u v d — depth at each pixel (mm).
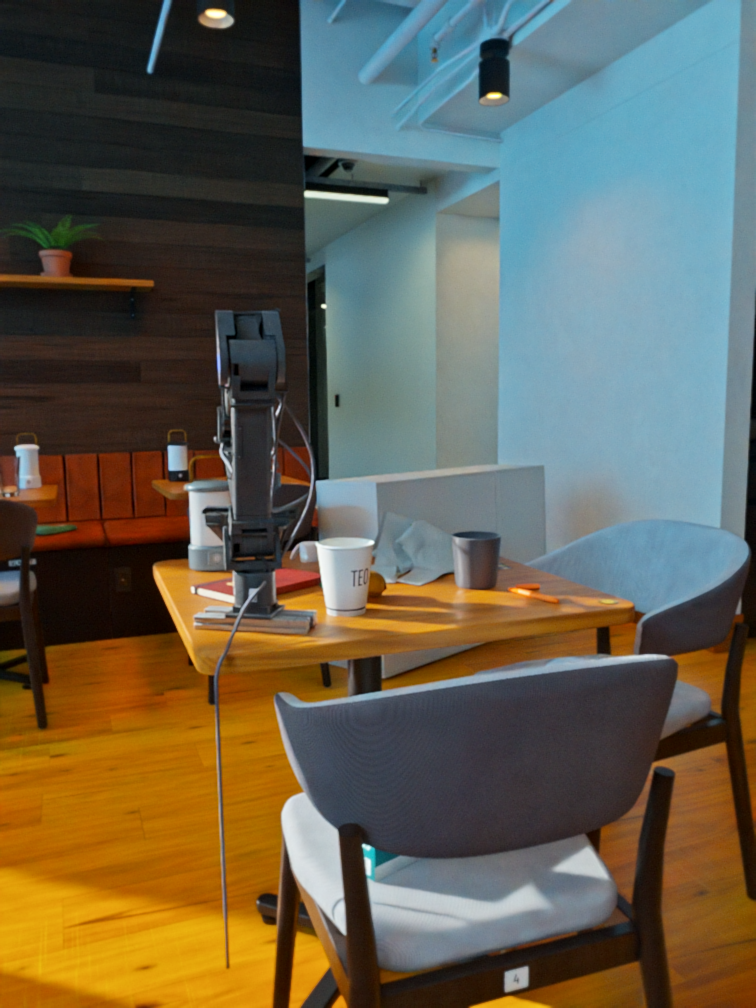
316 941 1583
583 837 1114
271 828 2014
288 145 4310
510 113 4431
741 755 1639
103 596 3649
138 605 3712
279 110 4270
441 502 3277
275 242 4344
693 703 1609
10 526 2584
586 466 4159
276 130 4276
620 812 919
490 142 4739
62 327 4005
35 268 3928
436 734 794
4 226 3855
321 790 897
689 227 3387
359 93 4417
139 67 3992
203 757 2430
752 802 2111
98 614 3650
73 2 3852
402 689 802
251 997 1433
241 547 1138
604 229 3911
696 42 3285
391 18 4434
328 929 996
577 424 4211
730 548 1640
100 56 3922
